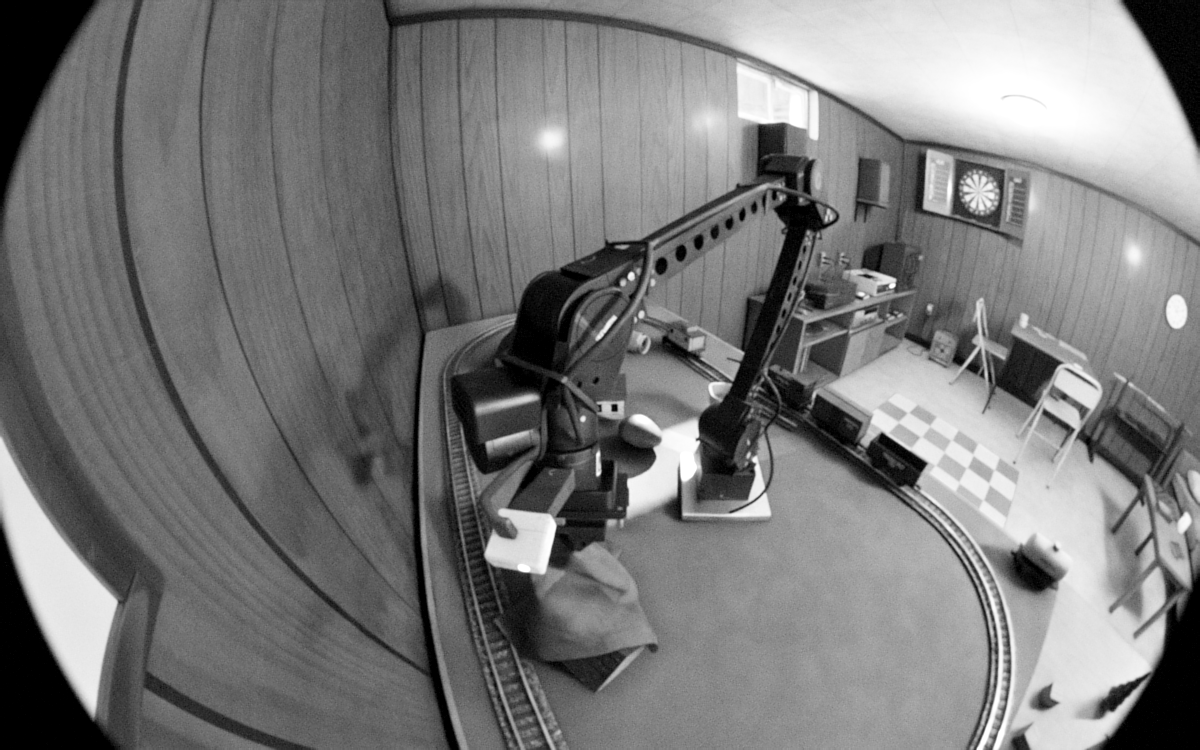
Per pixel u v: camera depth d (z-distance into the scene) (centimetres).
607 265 24.9
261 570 13.9
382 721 16.6
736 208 33.0
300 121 28.3
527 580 47.3
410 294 126.4
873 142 213.4
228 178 15.6
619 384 82.7
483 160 122.4
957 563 36.1
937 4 38.8
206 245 13.9
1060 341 127.1
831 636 33.8
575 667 30.8
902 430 175.0
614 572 37.6
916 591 35.2
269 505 18.1
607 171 145.9
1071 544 56.7
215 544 10.4
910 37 67.6
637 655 36.4
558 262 155.5
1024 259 154.4
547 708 29.2
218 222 15.2
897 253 225.4
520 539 19.1
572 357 23.0
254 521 15.4
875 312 230.1
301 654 13.2
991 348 176.2
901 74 104.9
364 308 60.1
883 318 236.9
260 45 13.7
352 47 43.5
